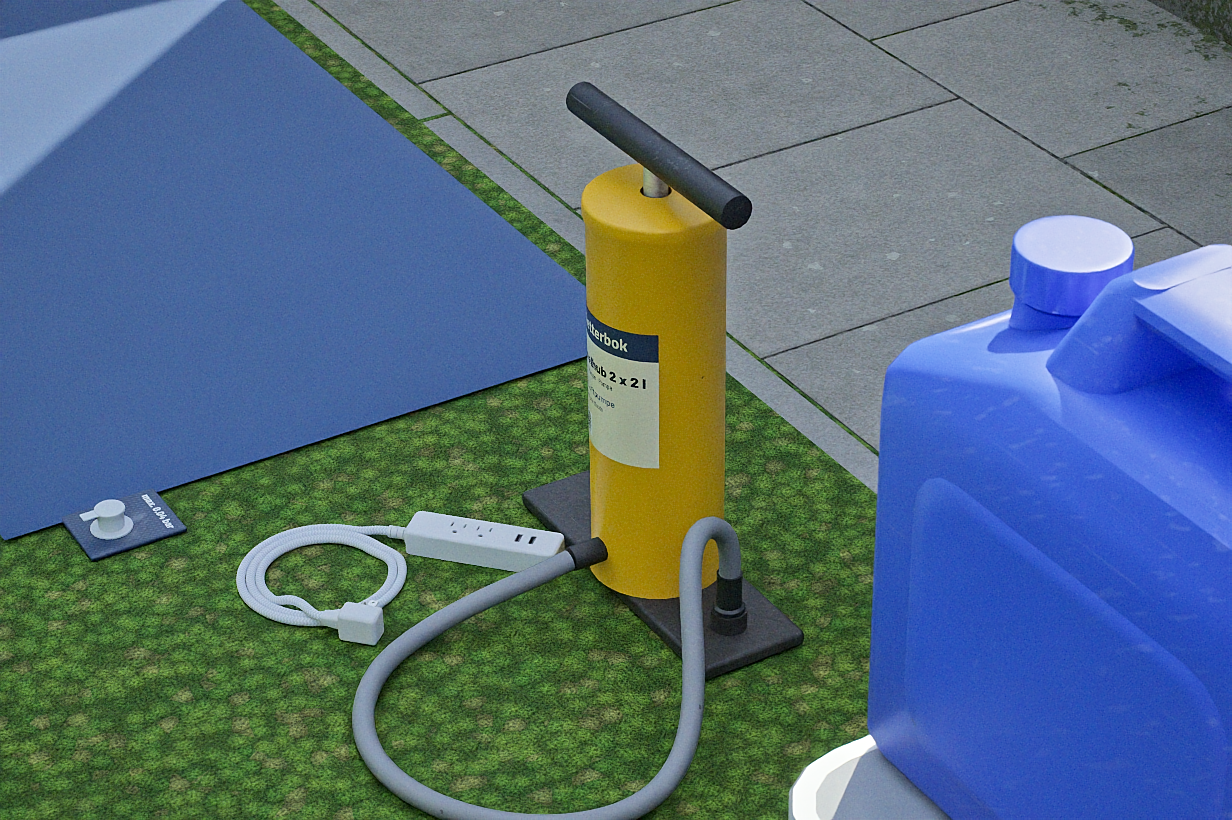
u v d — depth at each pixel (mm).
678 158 2436
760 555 2739
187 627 2652
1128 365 1189
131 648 2625
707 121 3532
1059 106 3557
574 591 2693
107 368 3032
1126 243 1260
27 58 3691
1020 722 1256
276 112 3548
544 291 3160
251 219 3310
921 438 1264
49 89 3611
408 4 3841
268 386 2996
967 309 3131
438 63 3682
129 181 3395
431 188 3372
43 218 3319
